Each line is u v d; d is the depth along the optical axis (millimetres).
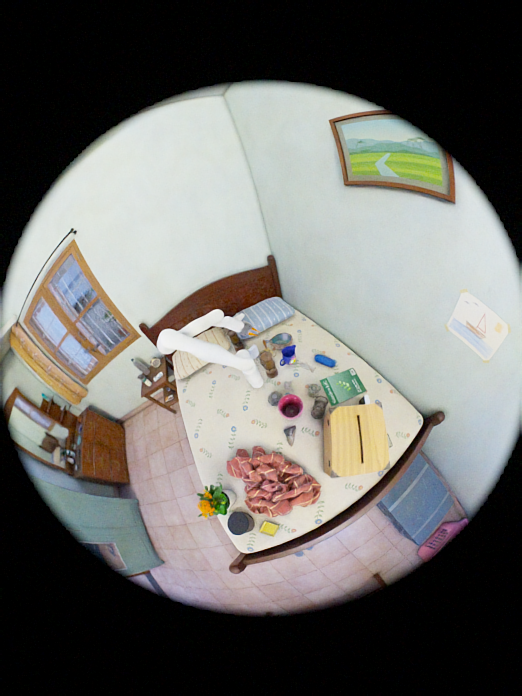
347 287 857
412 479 451
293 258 1164
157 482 1009
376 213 394
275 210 925
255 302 1646
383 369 893
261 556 291
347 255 707
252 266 1410
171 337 534
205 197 783
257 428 847
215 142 419
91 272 614
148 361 1408
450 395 402
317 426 772
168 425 1490
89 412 993
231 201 898
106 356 1067
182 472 1098
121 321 1018
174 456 1224
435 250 265
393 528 334
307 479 574
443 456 419
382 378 839
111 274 749
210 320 735
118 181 296
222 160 585
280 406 815
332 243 741
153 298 1097
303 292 1344
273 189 761
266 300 1512
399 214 307
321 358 1016
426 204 172
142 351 1306
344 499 461
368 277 672
